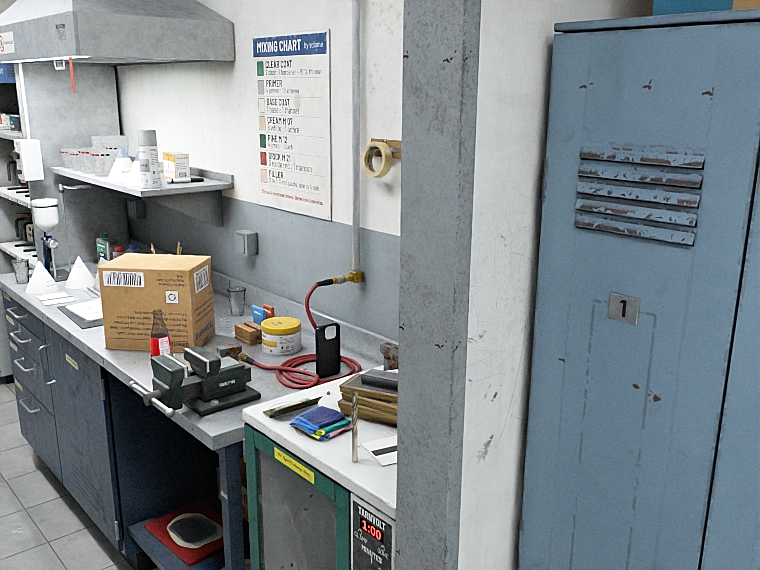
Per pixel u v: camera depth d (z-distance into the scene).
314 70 2.243
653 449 1.007
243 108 2.610
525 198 1.093
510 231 1.086
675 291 0.943
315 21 2.212
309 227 2.421
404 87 1.026
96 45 2.271
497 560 1.248
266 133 2.508
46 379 2.891
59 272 3.239
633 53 0.932
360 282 2.229
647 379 0.996
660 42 0.903
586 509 1.113
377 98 2.057
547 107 1.083
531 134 1.071
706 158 0.883
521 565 1.239
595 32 0.967
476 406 1.120
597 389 1.061
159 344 2.007
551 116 1.042
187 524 2.532
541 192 1.116
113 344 2.301
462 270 1.019
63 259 3.368
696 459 0.960
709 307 0.912
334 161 2.257
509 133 1.038
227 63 2.641
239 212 2.757
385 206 2.110
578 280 1.054
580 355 1.073
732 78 0.845
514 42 1.006
